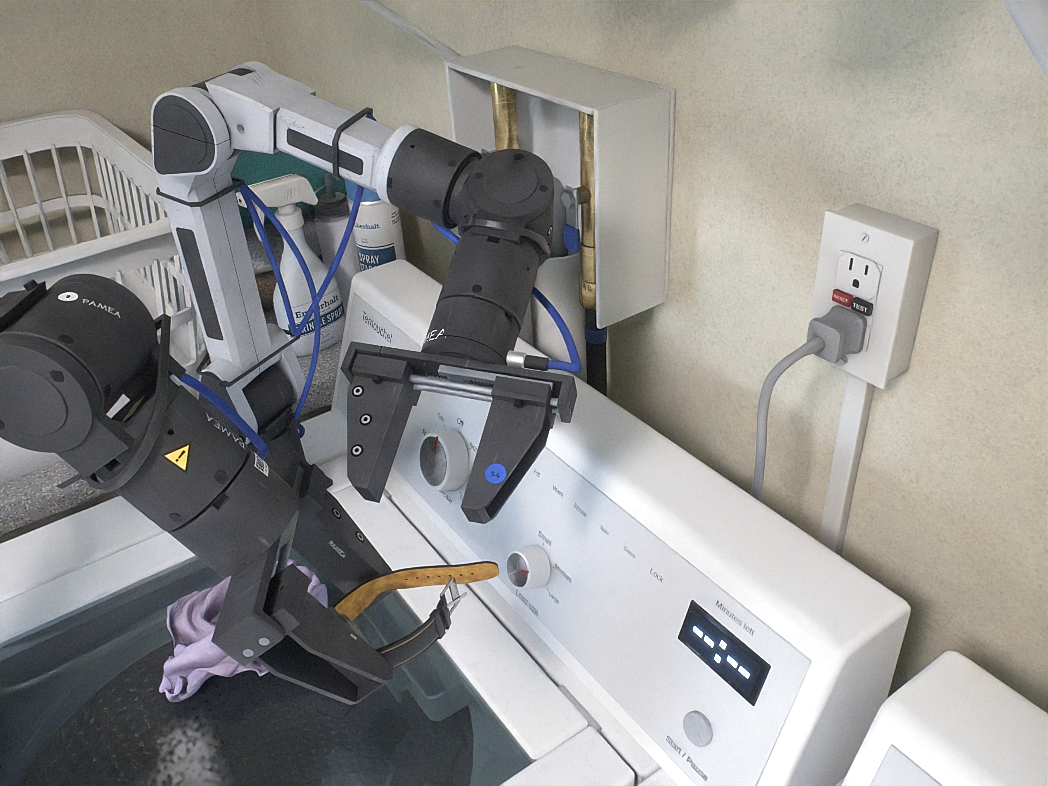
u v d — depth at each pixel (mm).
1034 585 616
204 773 664
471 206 591
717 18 666
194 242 738
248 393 827
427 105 1097
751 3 635
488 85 893
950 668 507
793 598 557
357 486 521
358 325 982
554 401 533
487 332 544
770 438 791
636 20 738
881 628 538
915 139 567
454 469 812
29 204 1398
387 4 1088
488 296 552
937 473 651
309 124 626
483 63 838
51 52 1325
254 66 689
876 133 589
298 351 1158
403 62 1108
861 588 561
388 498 921
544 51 859
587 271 825
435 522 879
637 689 659
